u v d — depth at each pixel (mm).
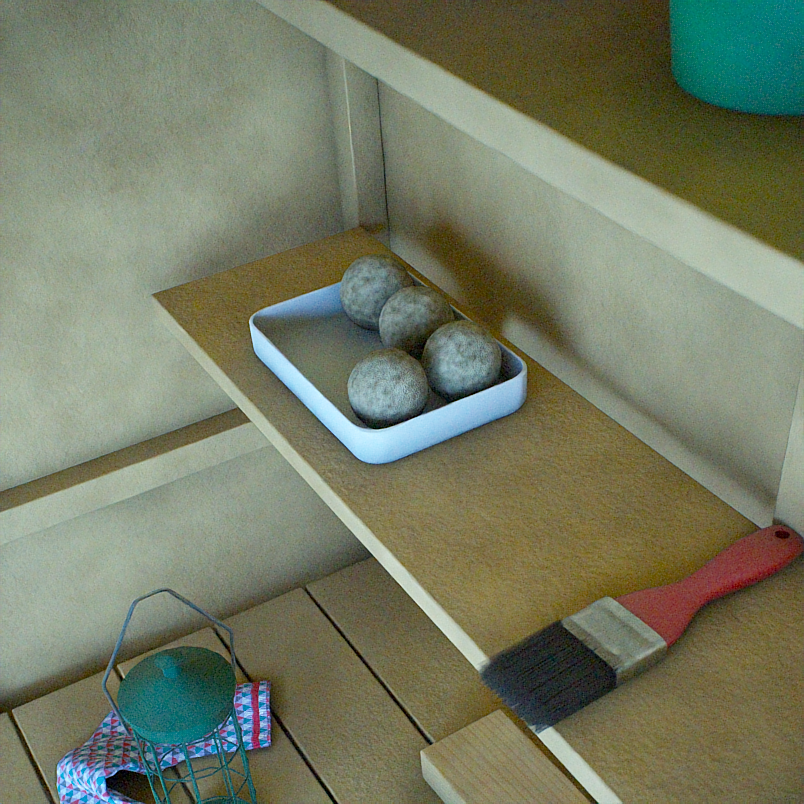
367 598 1322
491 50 520
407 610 1303
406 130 1050
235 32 1012
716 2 436
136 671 970
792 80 439
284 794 1134
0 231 1007
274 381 946
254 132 1065
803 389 700
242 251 1121
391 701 1209
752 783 634
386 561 797
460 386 866
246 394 935
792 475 736
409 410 848
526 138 475
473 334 862
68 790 1147
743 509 841
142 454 1166
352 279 946
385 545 793
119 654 1320
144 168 1035
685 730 662
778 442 784
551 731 671
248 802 1104
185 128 1034
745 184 415
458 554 781
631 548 773
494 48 521
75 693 1250
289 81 1056
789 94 442
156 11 974
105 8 955
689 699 678
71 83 972
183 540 1274
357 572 1354
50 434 1129
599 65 499
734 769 641
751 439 806
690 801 628
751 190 412
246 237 1116
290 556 1362
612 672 675
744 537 752
